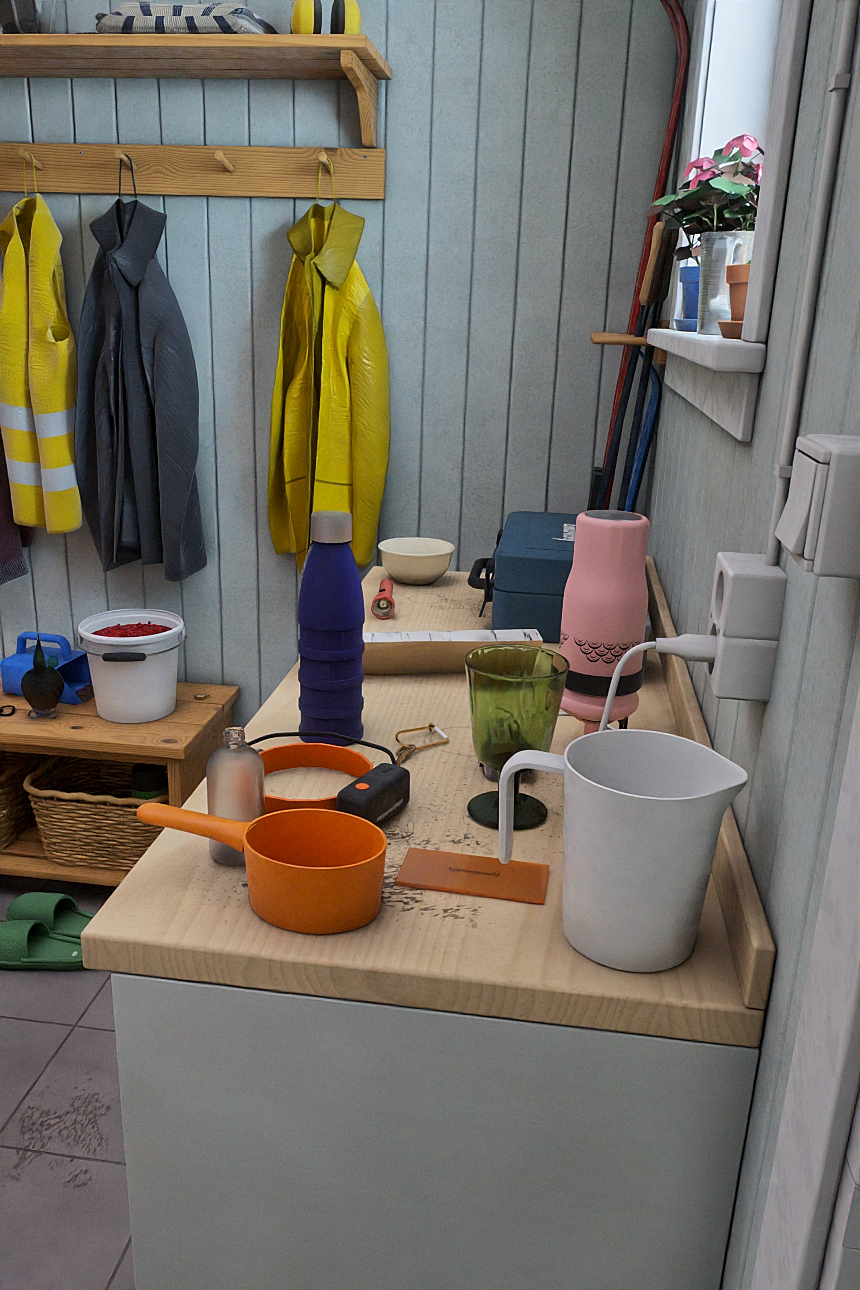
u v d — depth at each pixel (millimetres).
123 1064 774
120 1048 770
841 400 615
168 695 2272
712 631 797
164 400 2161
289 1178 787
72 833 2307
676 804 665
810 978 545
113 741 2150
